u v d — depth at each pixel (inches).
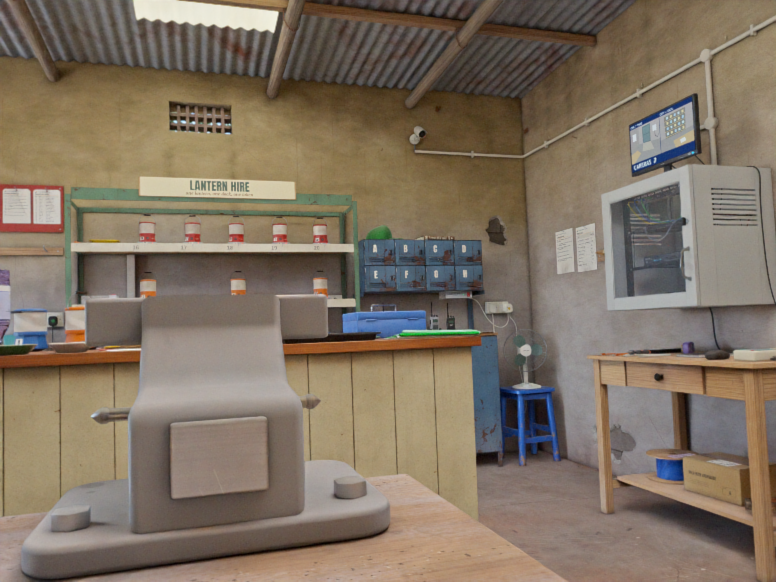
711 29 121.37
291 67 164.95
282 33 138.90
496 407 165.92
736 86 115.97
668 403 134.37
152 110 161.05
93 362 60.07
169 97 162.49
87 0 130.81
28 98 152.88
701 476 107.61
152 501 11.07
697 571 92.72
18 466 58.65
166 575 10.52
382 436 68.96
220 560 11.13
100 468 60.65
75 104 155.88
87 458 60.37
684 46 128.10
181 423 11.17
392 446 69.21
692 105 109.54
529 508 127.43
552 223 176.89
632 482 118.41
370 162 177.22
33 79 153.47
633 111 143.36
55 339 151.23
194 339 14.27
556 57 167.29
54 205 152.44
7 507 58.18
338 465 15.99
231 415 11.57
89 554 10.56
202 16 139.98
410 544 11.60
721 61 119.15
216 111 171.36
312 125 173.02
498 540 11.64
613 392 152.20
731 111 117.15
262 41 151.98
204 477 11.16
